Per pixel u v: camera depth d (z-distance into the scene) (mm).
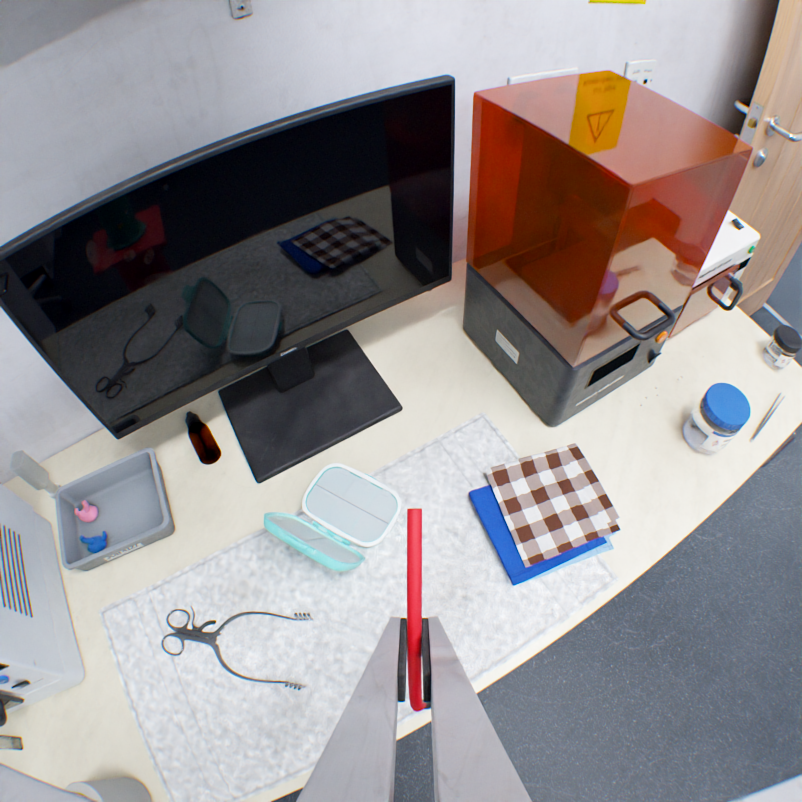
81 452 696
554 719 1076
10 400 584
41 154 402
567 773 994
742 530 1307
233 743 467
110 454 692
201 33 405
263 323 566
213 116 485
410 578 138
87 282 403
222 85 462
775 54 640
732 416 575
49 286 382
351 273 581
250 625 546
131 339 478
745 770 915
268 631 542
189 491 653
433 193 551
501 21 555
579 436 672
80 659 512
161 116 452
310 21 452
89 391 491
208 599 564
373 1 465
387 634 136
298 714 487
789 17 561
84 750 450
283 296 552
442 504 625
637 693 1089
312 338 629
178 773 443
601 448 660
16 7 273
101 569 589
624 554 574
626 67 708
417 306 825
